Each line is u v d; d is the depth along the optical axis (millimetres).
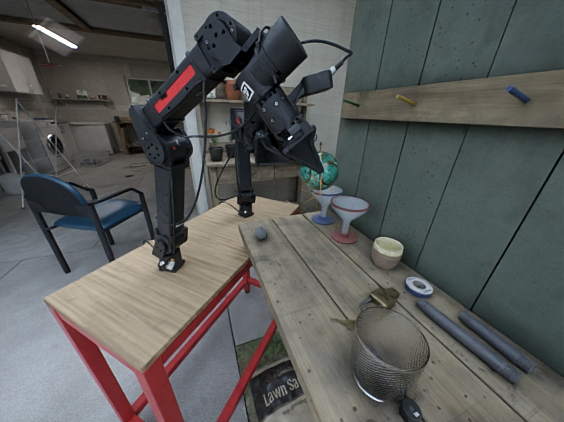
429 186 468
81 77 5618
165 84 383
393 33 498
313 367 319
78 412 916
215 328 1287
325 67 2090
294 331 370
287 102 345
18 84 4148
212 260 680
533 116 298
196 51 339
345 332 371
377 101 542
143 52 5209
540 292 328
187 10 1564
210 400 966
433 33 420
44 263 1784
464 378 310
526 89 301
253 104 349
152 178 4071
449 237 441
